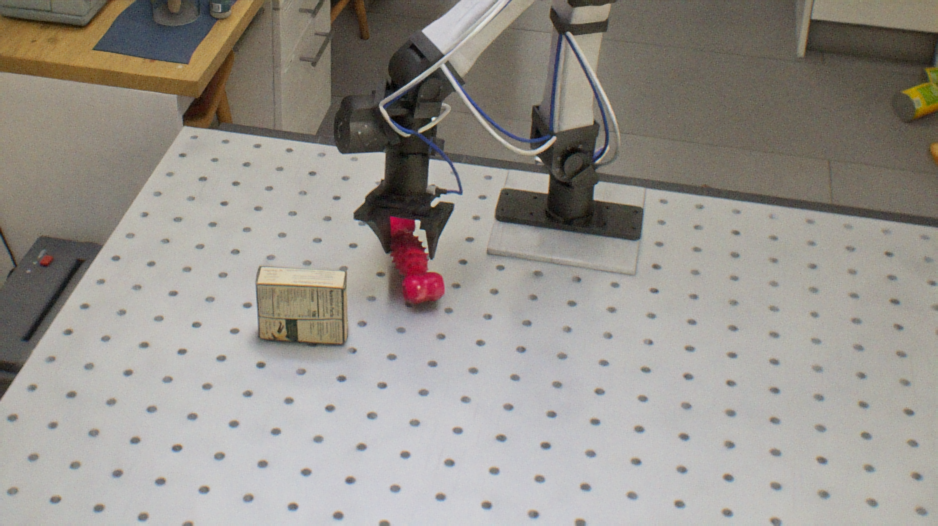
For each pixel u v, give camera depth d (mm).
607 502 1592
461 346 1820
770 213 2074
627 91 3951
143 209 2081
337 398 1737
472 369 1788
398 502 1592
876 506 1596
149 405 1726
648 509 1584
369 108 1831
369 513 1578
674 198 2107
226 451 1660
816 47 4148
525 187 2114
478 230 2037
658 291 1920
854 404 1729
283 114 3316
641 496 1600
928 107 3798
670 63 4088
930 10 3968
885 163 3638
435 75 1826
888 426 1696
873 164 3634
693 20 4319
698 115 3841
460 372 1778
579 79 1922
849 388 1753
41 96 2602
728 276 1946
